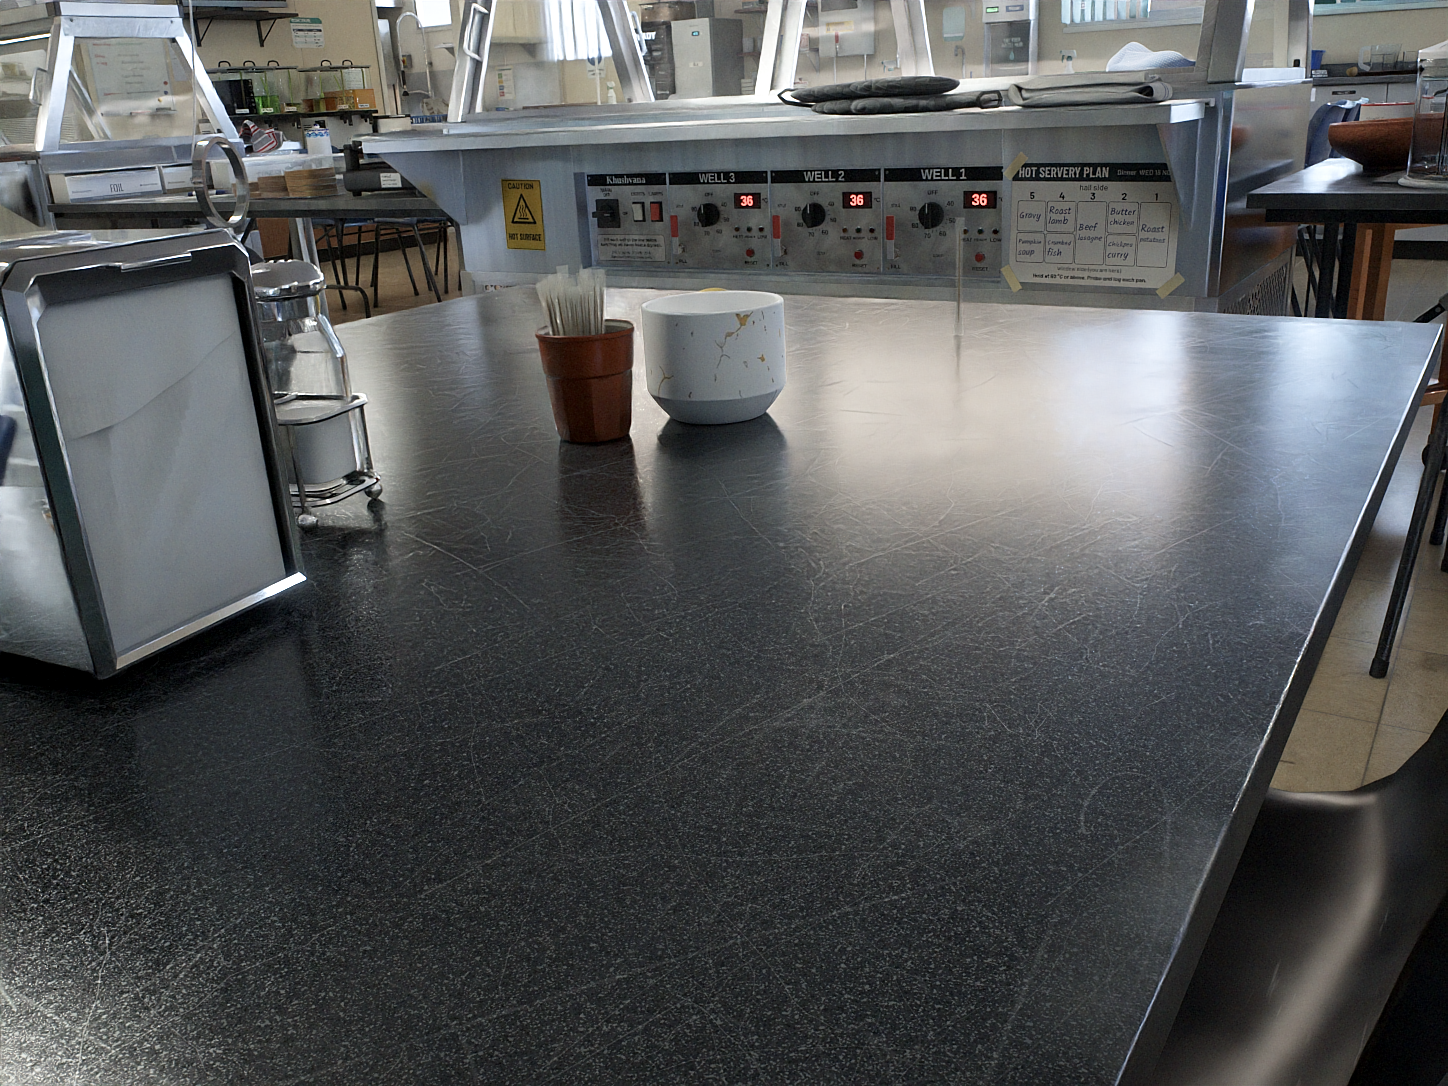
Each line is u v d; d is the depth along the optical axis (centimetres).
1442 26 619.0
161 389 41.4
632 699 38.7
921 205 233.5
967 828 31.0
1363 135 223.0
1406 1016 37.6
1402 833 72.6
